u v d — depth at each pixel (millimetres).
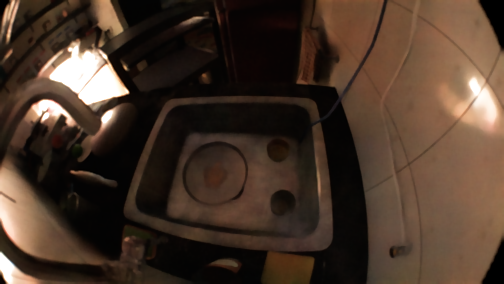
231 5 841
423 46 115
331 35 491
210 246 300
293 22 900
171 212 514
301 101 487
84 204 286
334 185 341
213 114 572
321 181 350
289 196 450
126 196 372
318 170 366
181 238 311
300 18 961
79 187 396
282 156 597
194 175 590
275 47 1098
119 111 521
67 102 65
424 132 148
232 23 961
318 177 359
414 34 115
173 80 931
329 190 336
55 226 178
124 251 121
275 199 497
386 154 253
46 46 607
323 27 557
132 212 345
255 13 881
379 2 179
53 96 52
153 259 283
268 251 273
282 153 604
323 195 332
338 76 487
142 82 992
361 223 283
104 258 201
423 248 105
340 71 466
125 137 448
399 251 132
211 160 617
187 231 318
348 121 435
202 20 751
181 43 1235
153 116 525
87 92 1134
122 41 572
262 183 556
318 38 649
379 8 189
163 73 1005
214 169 595
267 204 514
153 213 417
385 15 180
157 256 287
